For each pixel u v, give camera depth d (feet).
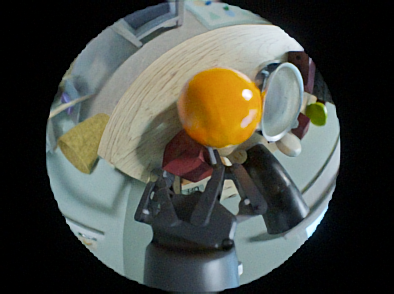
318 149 0.303
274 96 0.316
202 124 0.166
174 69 0.241
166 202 0.225
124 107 0.296
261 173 0.428
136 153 0.487
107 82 1.187
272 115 0.375
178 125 0.411
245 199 0.172
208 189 0.223
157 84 0.270
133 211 1.599
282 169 0.352
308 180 0.313
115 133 0.367
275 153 0.770
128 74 1.291
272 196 0.305
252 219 0.532
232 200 0.798
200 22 0.592
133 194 2.125
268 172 0.392
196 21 0.567
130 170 0.596
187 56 0.210
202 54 0.208
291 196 0.216
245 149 0.601
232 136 0.168
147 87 0.269
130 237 1.008
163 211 0.194
